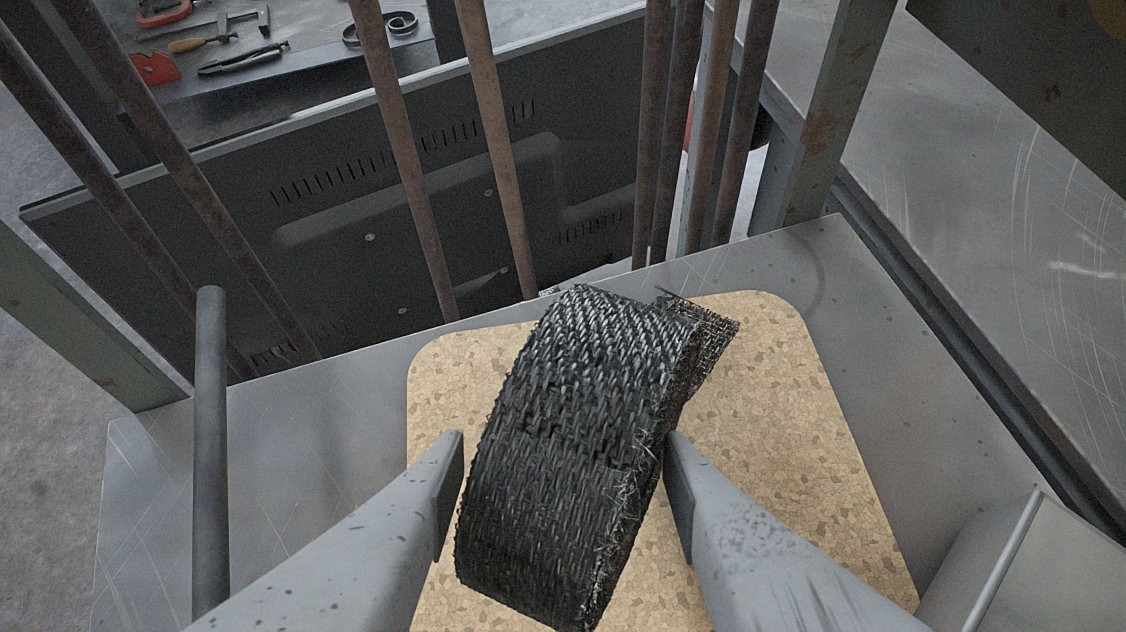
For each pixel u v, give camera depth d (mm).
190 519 301
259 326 1091
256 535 295
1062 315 327
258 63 1642
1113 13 180
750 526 120
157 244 335
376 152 943
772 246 376
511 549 150
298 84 1934
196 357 271
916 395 317
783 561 108
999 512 249
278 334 1103
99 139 1600
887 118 420
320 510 301
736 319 343
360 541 114
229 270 981
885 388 320
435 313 1234
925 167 392
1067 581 216
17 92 255
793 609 96
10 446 1284
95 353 297
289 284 1053
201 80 1622
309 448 319
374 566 106
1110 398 299
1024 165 389
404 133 326
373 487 306
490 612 267
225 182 872
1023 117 414
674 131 350
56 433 1296
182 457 320
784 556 110
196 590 215
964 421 308
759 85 338
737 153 373
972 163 392
